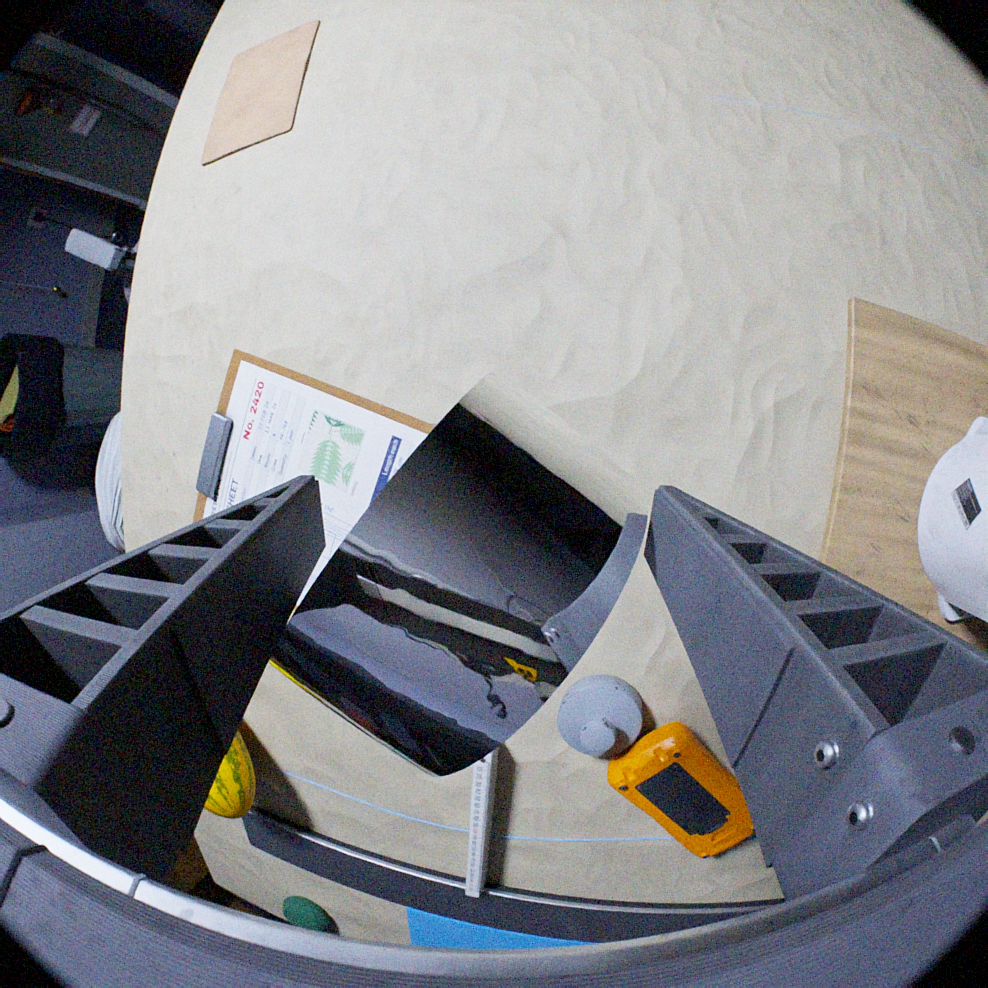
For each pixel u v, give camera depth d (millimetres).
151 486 530
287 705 510
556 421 127
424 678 96
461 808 470
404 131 400
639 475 388
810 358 340
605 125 354
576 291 383
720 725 71
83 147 937
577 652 97
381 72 396
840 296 324
